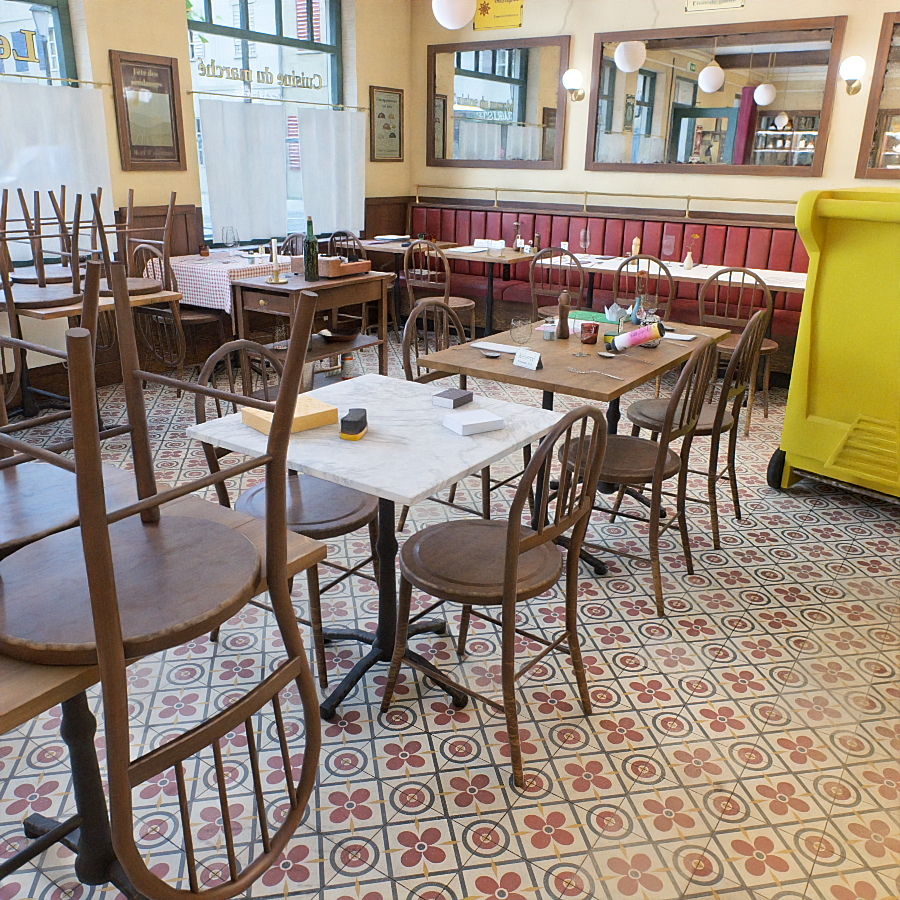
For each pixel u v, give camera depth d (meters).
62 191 4.341
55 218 4.327
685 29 5.474
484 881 1.631
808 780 1.918
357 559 2.927
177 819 1.767
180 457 3.873
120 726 1.028
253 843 1.710
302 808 1.312
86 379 0.836
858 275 3.141
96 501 0.917
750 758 1.985
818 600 2.715
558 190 6.258
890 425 3.162
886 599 2.731
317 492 2.337
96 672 1.053
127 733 1.040
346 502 2.274
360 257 6.779
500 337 3.042
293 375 1.112
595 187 6.169
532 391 5.106
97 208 3.548
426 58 6.698
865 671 2.338
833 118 5.154
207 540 1.321
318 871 1.646
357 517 2.181
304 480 2.422
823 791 1.885
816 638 2.496
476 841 1.727
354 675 2.153
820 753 2.007
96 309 1.364
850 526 3.280
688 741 2.039
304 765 1.331
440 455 1.819
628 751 2.000
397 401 2.215
